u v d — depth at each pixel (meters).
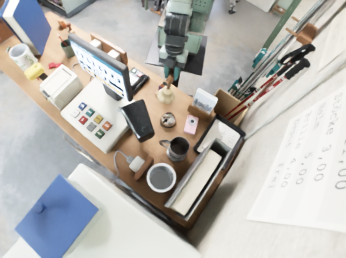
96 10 2.619
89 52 0.648
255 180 0.550
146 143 0.950
